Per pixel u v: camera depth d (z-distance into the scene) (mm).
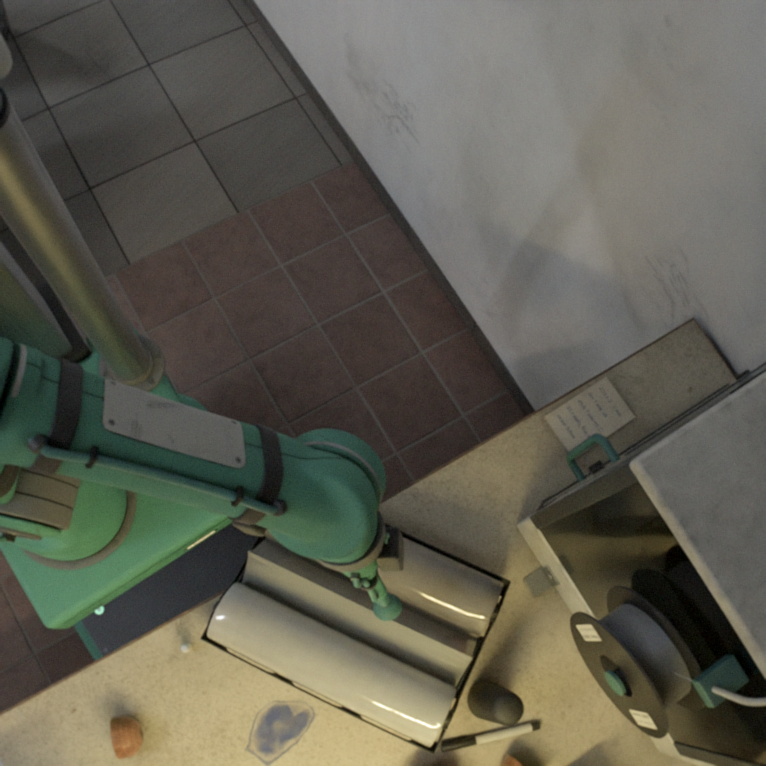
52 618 941
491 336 2046
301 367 2079
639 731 1021
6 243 2106
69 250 694
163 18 2389
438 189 1881
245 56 2368
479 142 1587
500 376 2113
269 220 2202
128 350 943
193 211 2187
